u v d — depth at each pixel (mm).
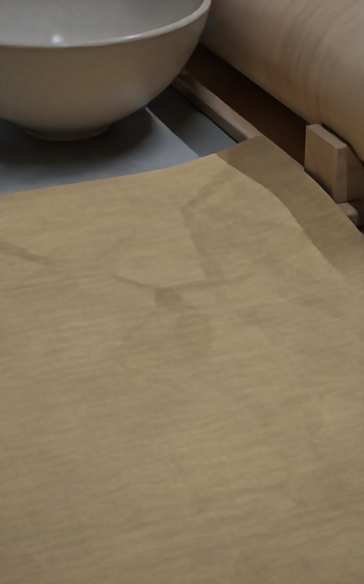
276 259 459
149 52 506
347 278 446
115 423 373
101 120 533
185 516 337
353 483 349
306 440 366
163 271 454
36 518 337
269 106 572
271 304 433
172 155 545
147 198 506
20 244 472
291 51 502
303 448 363
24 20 598
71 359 403
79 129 541
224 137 562
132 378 394
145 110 589
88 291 442
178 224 486
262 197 493
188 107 592
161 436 368
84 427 372
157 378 394
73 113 520
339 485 348
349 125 469
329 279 446
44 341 413
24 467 356
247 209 490
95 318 425
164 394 386
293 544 328
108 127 568
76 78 501
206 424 373
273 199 490
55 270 455
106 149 550
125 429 371
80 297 438
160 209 497
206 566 320
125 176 524
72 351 407
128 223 487
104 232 480
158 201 503
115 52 497
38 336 415
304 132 546
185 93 599
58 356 405
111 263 459
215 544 328
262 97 582
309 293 439
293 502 342
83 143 556
